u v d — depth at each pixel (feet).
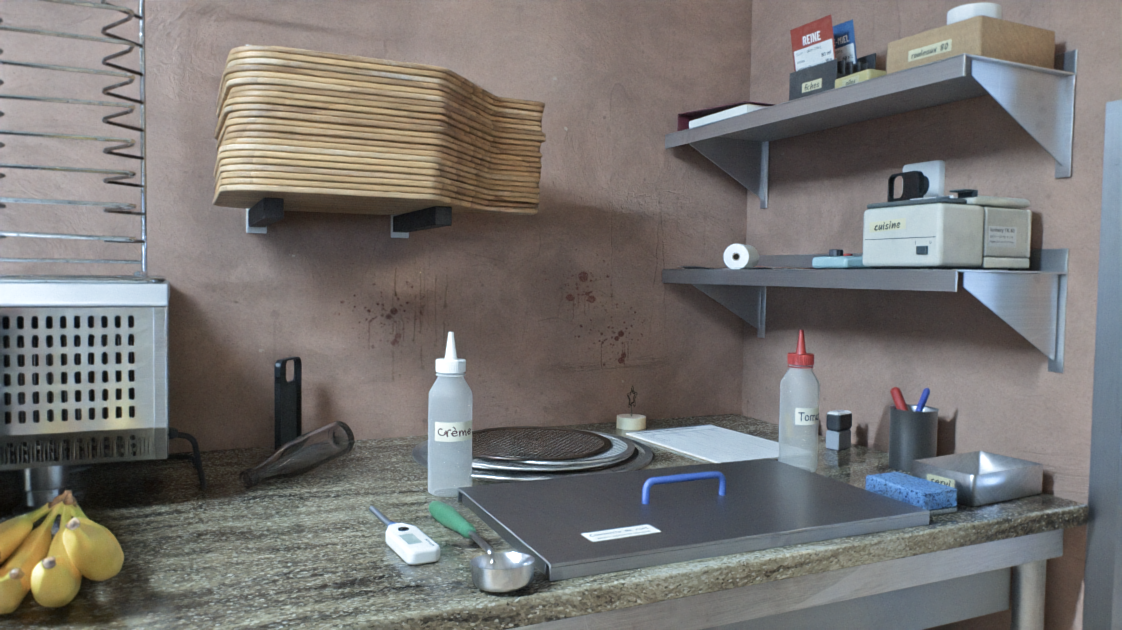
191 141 4.613
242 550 3.044
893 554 3.328
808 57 4.882
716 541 3.051
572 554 2.875
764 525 3.246
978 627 4.469
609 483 3.864
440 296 5.268
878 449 5.097
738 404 6.310
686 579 2.904
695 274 5.525
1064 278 4.013
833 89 4.357
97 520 3.379
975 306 4.472
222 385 4.745
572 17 5.561
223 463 4.405
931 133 4.724
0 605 2.316
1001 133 4.324
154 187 4.546
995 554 3.732
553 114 5.538
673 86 5.924
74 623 2.398
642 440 5.190
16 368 3.205
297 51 3.641
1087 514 3.849
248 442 4.821
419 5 5.118
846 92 4.273
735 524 3.253
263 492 3.842
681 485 3.847
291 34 4.809
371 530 3.302
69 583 2.324
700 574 2.929
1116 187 3.793
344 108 3.738
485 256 5.384
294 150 3.657
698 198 6.062
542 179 5.527
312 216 4.910
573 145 5.612
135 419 3.390
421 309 5.220
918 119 4.806
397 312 5.156
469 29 5.261
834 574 3.325
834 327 5.430
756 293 6.060
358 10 4.963
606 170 5.728
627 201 5.811
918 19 4.801
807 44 4.869
